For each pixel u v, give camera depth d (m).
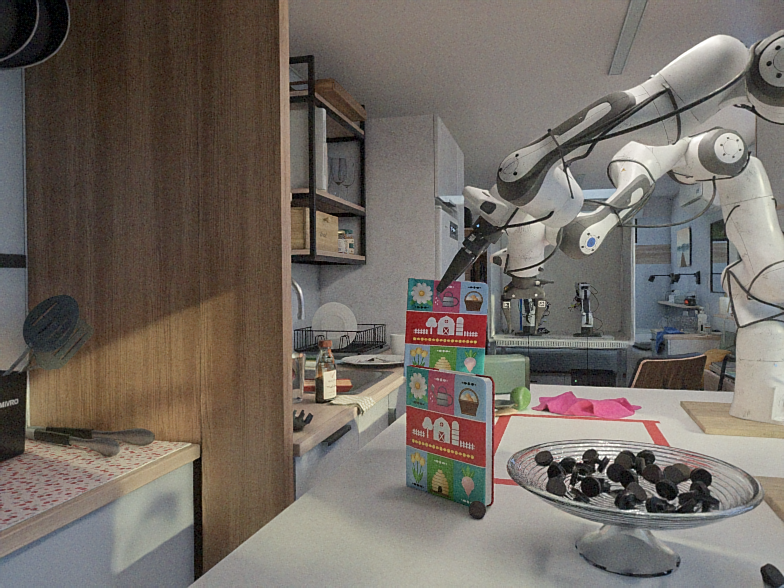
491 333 4.872
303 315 1.884
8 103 1.199
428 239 2.707
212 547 1.139
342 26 2.129
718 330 4.772
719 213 4.778
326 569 0.721
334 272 2.821
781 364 1.388
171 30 1.145
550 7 1.995
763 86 0.819
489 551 0.766
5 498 0.851
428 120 2.699
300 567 0.727
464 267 1.174
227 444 1.128
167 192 1.153
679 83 0.918
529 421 1.476
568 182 1.017
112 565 0.930
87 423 1.206
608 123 0.936
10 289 1.201
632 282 4.400
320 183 2.175
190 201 1.140
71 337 1.104
